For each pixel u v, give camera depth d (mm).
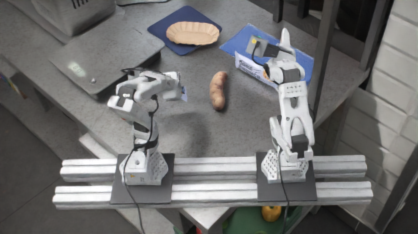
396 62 1283
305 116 899
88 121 1219
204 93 1286
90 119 1223
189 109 1249
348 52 1495
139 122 949
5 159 2213
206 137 1192
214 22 1467
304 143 902
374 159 1618
